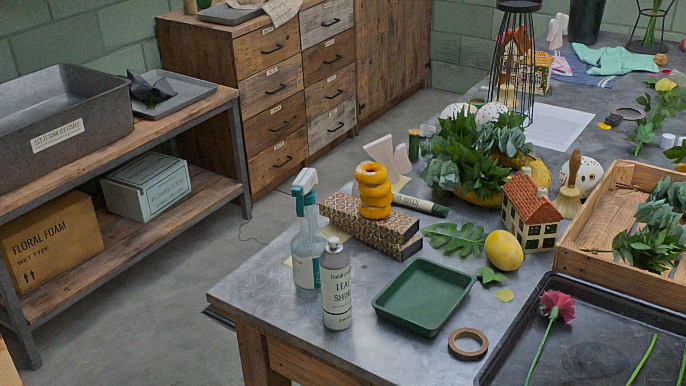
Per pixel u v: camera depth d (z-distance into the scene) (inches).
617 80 85.24
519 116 67.30
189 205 114.54
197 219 113.14
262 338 52.65
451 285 51.08
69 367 93.90
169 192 113.60
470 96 82.64
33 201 86.11
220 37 111.43
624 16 140.95
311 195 47.74
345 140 152.13
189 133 128.16
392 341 46.33
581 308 48.29
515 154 65.60
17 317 88.75
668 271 51.28
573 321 47.15
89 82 101.45
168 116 103.91
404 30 157.02
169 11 121.16
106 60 113.90
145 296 106.77
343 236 57.47
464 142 63.48
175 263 114.09
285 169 132.40
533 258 53.86
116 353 95.95
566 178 60.07
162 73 118.43
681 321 45.28
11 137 82.85
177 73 122.12
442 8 164.65
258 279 52.84
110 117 94.67
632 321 46.93
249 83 116.49
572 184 58.03
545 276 49.36
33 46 102.32
